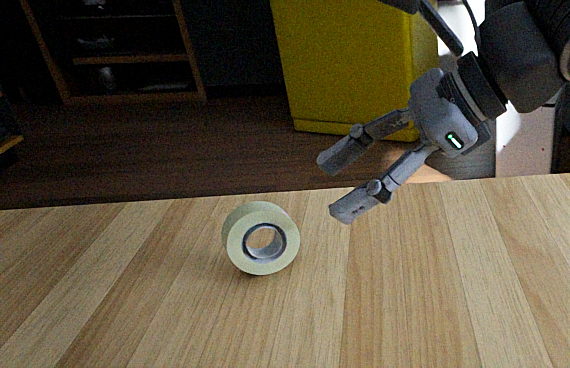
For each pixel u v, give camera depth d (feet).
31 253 1.530
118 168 9.594
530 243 1.568
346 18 9.638
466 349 1.182
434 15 1.070
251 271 1.404
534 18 1.128
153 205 1.785
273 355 1.168
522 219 1.694
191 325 1.255
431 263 1.478
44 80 12.386
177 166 9.663
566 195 1.840
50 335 1.227
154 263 1.483
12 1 11.487
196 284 1.397
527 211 1.740
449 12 12.648
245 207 1.357
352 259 1.497
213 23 12.283
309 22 9.872
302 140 10.783
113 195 8.651
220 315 1.287
